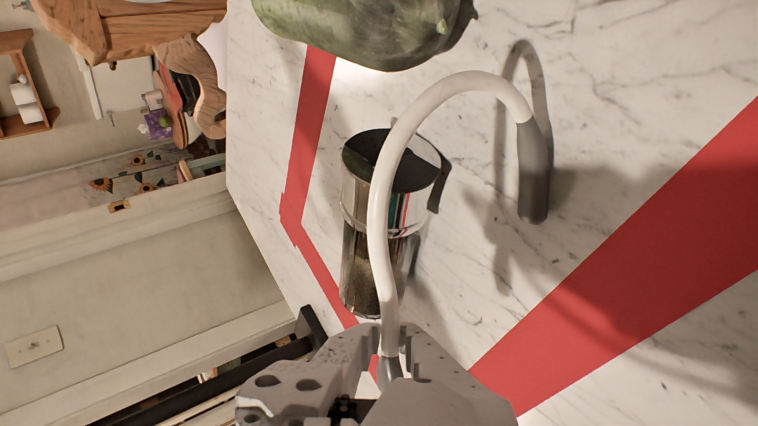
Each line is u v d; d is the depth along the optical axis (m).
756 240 0.150
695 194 0.161
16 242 1.284
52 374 1.183
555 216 0.213
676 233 0.170
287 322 1.383
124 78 2.989
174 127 2.878
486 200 0.246
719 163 0.152
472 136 0.241
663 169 0.167
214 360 1.318
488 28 0.212
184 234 1.470
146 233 1.427
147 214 1.421
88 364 1.213
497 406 0.123
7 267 1.258
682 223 0.167
